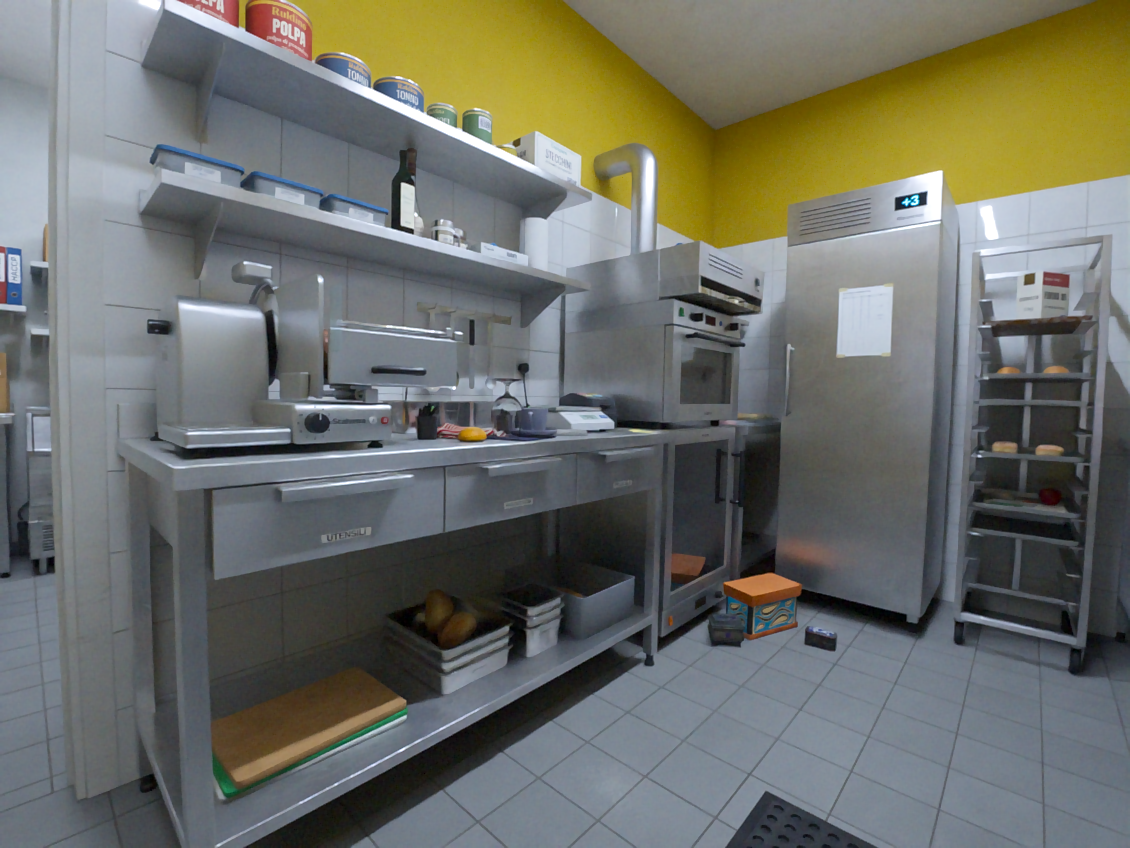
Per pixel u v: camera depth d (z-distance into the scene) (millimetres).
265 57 1188
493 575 2129
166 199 1138
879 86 2738
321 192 1350
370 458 1029
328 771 1068
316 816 1188
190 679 840
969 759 1411
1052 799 1257
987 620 2013
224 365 1104
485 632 1584
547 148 1911
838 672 1883
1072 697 1712
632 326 2070
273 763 1028
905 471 2151
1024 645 2095
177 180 1065
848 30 2424
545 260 1996
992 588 2383
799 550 2452
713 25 2426
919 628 2258
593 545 2230
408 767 1360
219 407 1100
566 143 2350
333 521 991
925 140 2605
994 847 1119
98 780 1216
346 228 1337
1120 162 2126
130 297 1232
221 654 1409
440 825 1174
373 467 1034
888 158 2721
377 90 1500
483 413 1736
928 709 1651
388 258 1628
